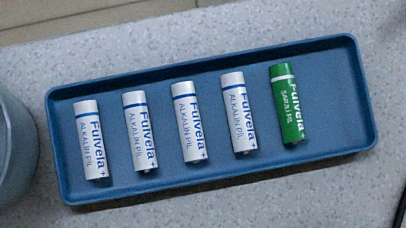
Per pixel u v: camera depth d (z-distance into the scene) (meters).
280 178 0.376
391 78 0.381
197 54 0.385
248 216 0.374
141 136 0.362
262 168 0.361
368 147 0.361
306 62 0.381
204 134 0.377
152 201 0.376
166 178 0.375
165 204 0.376
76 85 0.368
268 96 0.379
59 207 0.376
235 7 0.387
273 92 0.370
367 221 0.373
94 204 0.376
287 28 0.385
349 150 0.362
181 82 0.364
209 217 0.374
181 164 0.375
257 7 0.387
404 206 0.368
